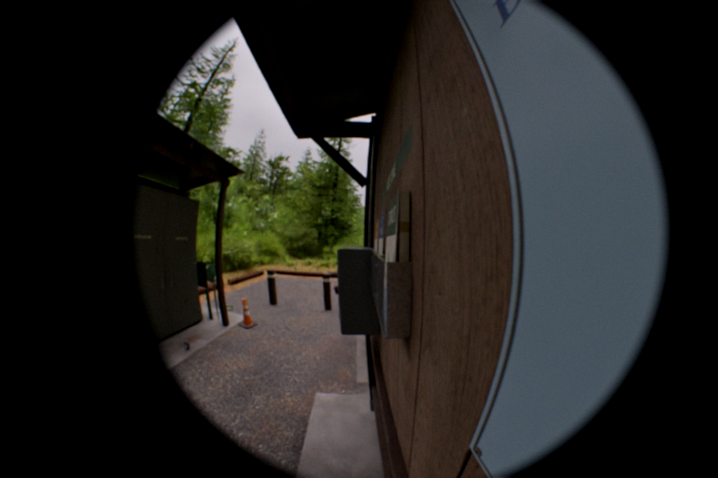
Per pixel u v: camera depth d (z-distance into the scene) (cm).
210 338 135.5
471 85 9.7
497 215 8.7
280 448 48.8
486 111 8.7
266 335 195.0
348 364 170.7
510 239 7.7
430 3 13.8
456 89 11.8
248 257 593.9
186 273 147.4
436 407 12.7
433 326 16.3
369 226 84.5
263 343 173.0
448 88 13.1
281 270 652.6
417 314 21.5
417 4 20.0
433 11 13.4
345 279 67.5
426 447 12.6
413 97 25.2
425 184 20.2
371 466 50.4
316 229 1288.3
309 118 124.0
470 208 11.3
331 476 39.6
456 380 10.6
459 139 12.3
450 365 11.9
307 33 50.9
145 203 81.1
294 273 660.6
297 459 45.2
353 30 59.0
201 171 141.3
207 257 364.7
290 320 264.4
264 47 46.8
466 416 8.1
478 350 9.0
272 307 304.2
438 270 16.2
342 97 115.5
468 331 10.4
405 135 30.8
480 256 10.1
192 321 141.2
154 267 93.3
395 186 39.7
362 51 76.6
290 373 132.7
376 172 108.7
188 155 119.2
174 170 126.8
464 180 12.0
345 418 90.2
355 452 59.8
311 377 135.3
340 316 66.1
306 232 1269.4
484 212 9.8
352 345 216.6
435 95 16.2
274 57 50.0
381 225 46.6
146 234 84.4
